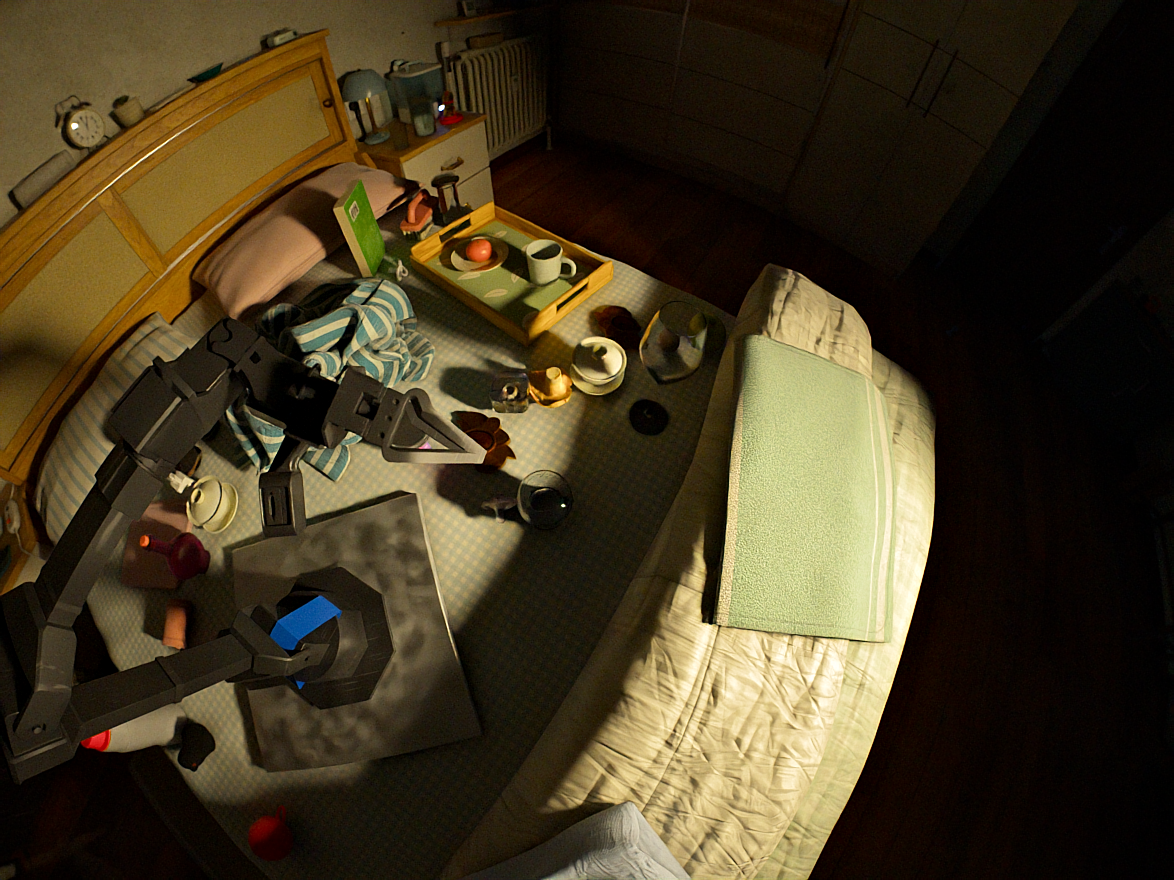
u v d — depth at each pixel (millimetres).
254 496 602
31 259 370
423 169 1241
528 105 1809
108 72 365
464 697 474
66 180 365
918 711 876
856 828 719
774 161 1734
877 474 542
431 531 598
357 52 977
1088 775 599
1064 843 490
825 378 591
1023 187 1228
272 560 536
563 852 269
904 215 1507
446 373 736
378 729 441
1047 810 585
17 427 451
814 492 509
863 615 454
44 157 340
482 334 783
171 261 761
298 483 261
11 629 89
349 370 215
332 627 431
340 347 645
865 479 526
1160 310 906
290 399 242
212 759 383
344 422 213
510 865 284
